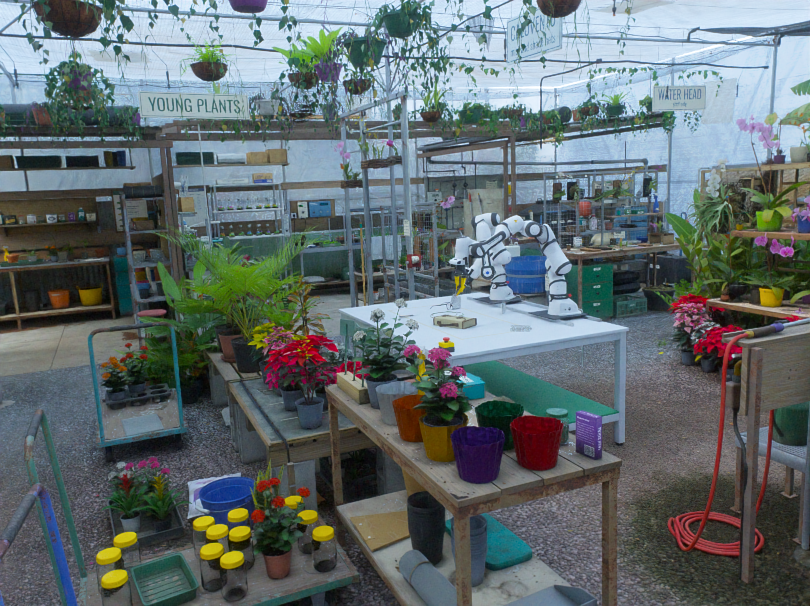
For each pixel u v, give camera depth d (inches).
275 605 97.42
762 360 103.31
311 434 127.08
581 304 302.58
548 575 98.65
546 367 239.98
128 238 288.24
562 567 115.67
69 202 385.09
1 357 294.67
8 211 373.90
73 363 277.58
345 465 159.65
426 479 81.72
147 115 230.39
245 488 133.98
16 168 359.33
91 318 382.28
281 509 101.30
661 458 158.87
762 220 219.30
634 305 322.03
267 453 125.63
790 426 123.56
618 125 384.72
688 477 148.43
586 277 303.95
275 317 185.68
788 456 120.85
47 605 112.41
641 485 145.42
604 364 240.95
